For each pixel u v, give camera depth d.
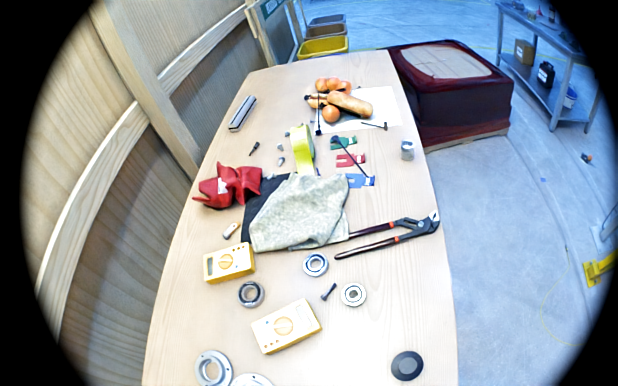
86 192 0.495
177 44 0.909
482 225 1.438
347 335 0.472
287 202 0.643
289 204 0.645
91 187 0.513
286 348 0.476
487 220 1.448
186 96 1.013
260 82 1.187
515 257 1.256
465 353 1.040
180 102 0.974
